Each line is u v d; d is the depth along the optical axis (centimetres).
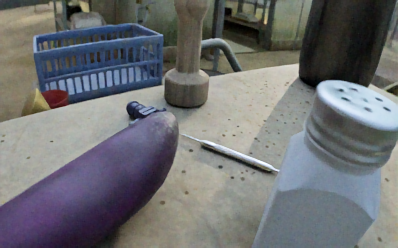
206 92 27.0
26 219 9.0
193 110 26.5
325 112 8.4
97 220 10.7
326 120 8.4
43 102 39.3
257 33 475.3
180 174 18.2
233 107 27.8
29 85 205.6
